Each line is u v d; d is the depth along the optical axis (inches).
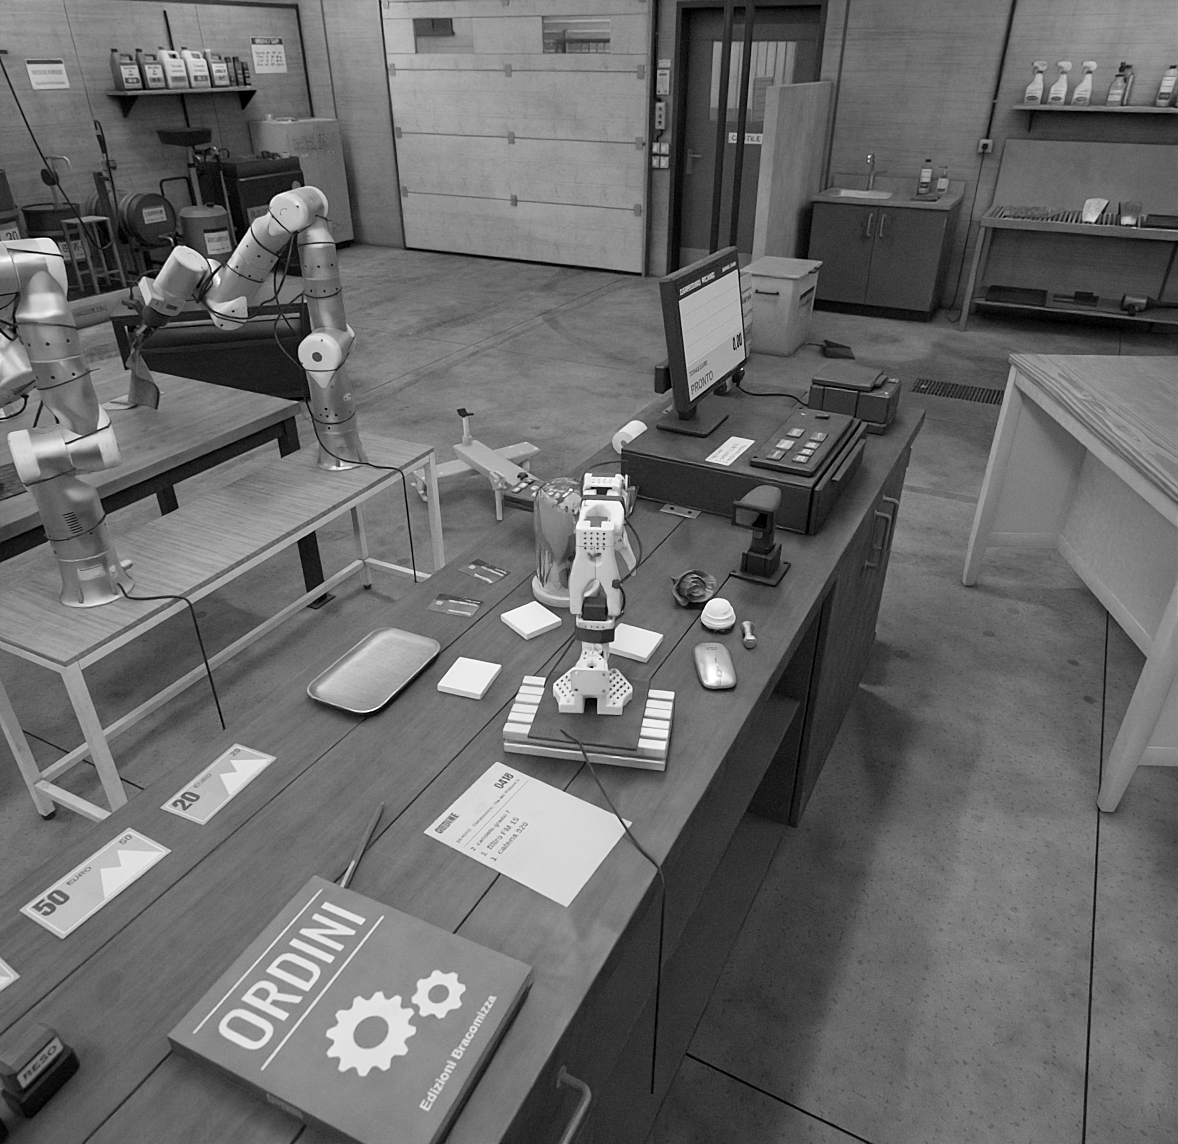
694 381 71.35
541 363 230.36
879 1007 75.02
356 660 55.29
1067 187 249.62
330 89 347.63
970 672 115.53
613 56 289.61
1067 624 125.22
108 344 245.42
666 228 309.84
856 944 80.32
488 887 40.43
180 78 294.70
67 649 76.57
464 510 156.45
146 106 294.54
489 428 190.56
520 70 306.31
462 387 213.87
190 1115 31.76
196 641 121.71
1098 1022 73.84
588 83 297.29
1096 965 78.45
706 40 282.64
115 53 275.56
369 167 355.35
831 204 259.82
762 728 75.78
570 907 39.46
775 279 226.31
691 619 59.48
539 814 44.21
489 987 35.02
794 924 82.17
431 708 51.43
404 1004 34.40
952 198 255.74
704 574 61.53
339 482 106.25
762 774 71.07
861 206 256.30
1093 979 77.27
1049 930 81.58
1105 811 94.09
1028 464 123.74
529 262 338.23
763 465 70.26
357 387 213.89
